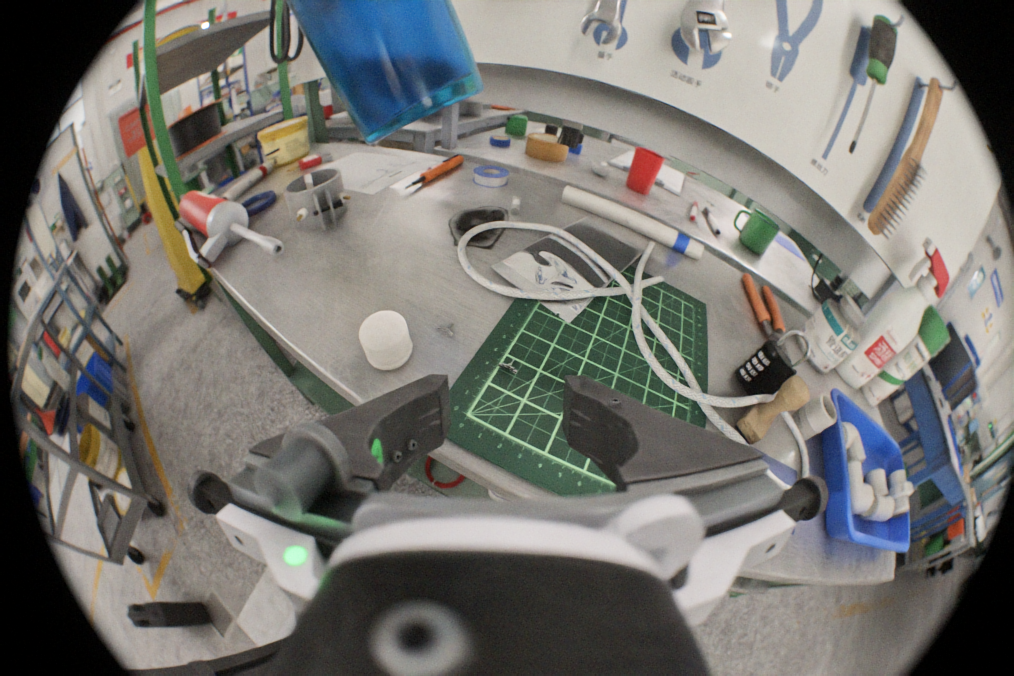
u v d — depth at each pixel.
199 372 0.839
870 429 0.172
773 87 0.154
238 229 0.208
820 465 0.169
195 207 0.209
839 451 0.150
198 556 0.411
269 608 0.219
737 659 0.439
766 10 0.083
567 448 0.163
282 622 0.213
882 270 0.272
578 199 0.347
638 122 0.404
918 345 0.137
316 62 0.318
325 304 0.205
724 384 0.213
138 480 0.349
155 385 0.703
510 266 0.253
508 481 0.149
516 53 0.258
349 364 0.177
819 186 0.196
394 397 0.099
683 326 0.245
